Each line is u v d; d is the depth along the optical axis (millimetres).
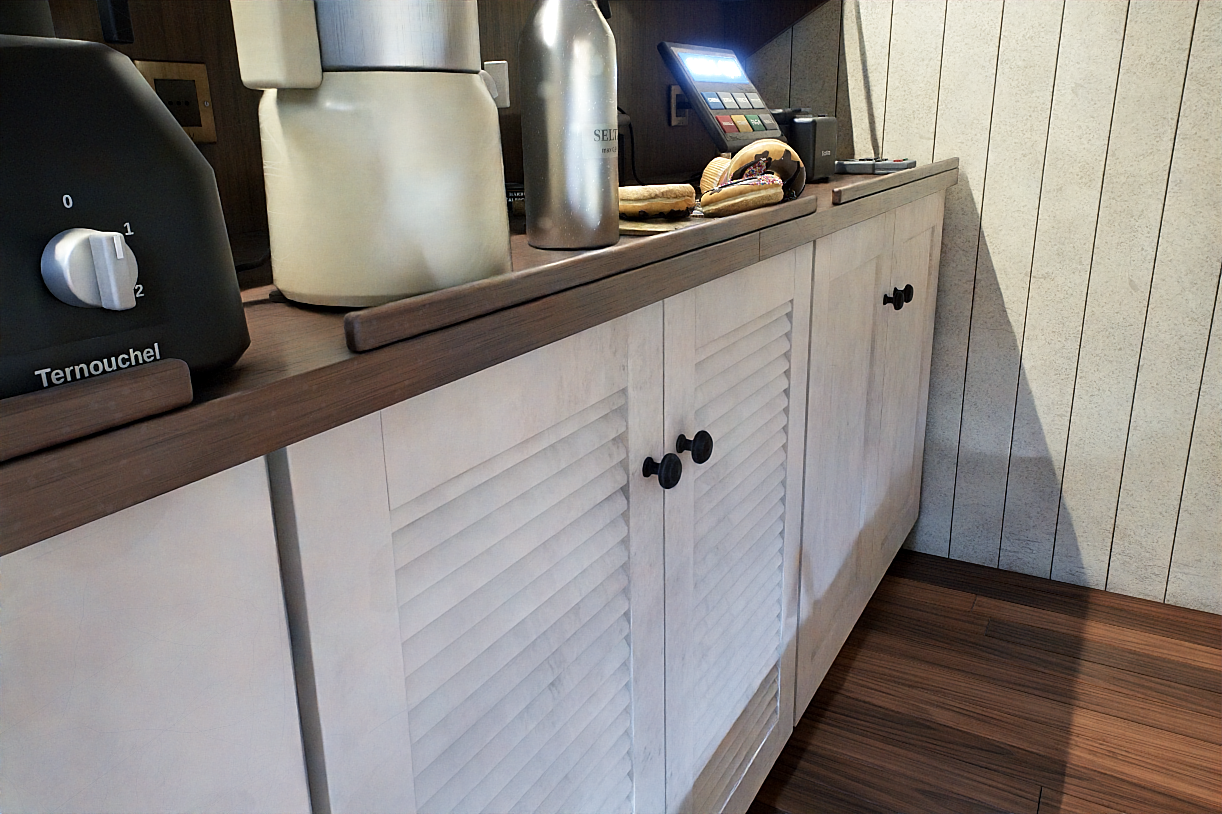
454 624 648
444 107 582
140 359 406
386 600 575
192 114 974
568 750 826
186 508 442
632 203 1023
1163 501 1967
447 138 587
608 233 881
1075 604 2017
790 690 1415
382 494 559
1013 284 1998
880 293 1600
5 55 368
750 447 1134
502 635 713
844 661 1819
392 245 585
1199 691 1719
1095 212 1888
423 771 647
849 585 1693
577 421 757
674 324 890
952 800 1455
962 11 1913
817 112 2109
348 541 539
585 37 820
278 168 592
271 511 487
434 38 579
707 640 1093
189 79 967
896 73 2005
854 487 1620
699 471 999
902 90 2008
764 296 1099
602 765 887
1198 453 1911
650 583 917
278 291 656
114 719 425
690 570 1004
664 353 879
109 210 390
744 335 1065
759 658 1281
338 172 572
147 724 440
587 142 845
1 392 360
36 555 384
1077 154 1878
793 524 1321
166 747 451
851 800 1456
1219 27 1718
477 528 664
